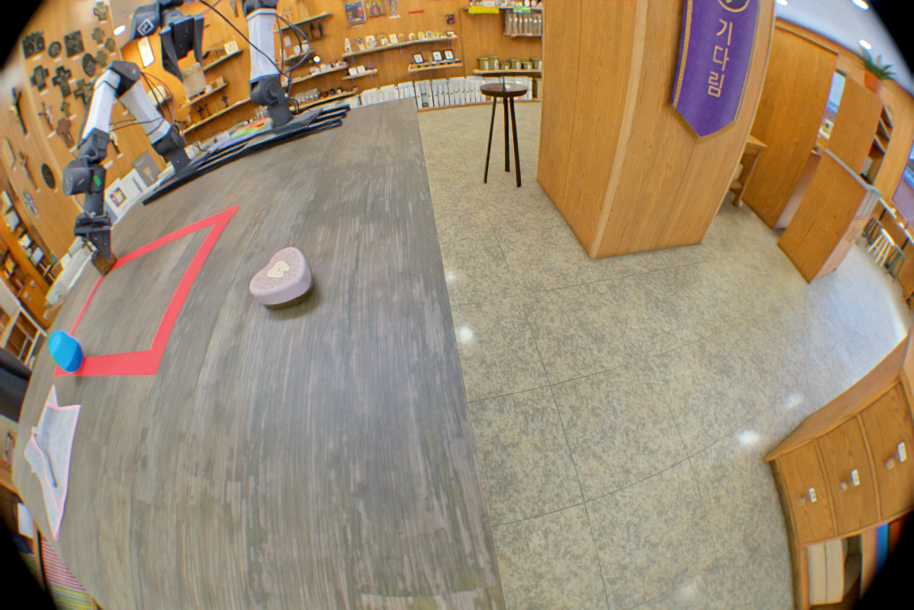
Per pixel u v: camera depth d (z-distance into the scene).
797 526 0.365
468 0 2.519
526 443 0.932
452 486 0.156
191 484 0.147
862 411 0.247
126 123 1.013
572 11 0.902
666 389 0.976
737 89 0.696
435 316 0.239
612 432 0.911
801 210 1.133
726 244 1.472
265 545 0.126
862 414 0.244
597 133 1.113
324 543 0.132
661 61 0.696
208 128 3.002
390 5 2.455
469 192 1.954
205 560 0.108
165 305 0.282
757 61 0.588
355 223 0.335
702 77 0.693
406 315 0.242
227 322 0.253
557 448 0.907
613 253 1.448
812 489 0.368
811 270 1.129
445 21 2.718
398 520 0.144
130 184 1.167
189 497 0.139
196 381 0.209
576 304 1.289
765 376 0.895
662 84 0.767
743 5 0.388
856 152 0.489
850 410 0.308
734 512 0.590
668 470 0.778
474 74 3.308
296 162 0.505
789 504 0.454
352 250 0.302
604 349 1.130
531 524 0.752
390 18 2.590
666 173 1.084
